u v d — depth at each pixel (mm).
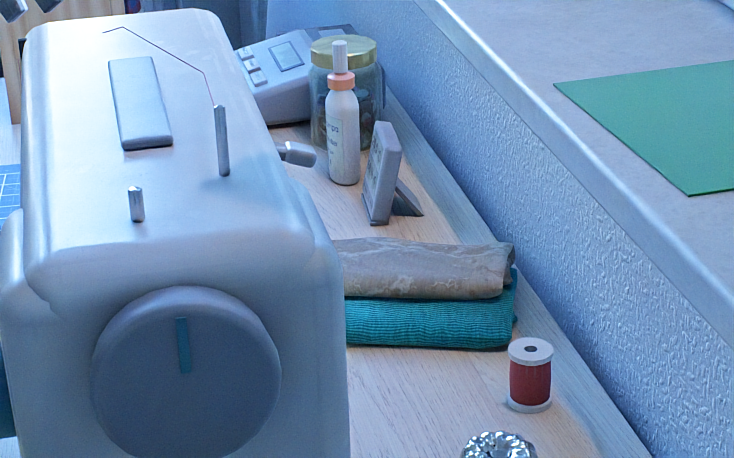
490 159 1213
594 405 923
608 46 1039
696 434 844
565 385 947
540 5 1140
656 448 912
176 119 659
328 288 552
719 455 815
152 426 531
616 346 962
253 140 635
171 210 565
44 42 779
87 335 535
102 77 718
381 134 1181
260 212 560
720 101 921
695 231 751
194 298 520
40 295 529
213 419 536
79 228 553
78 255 534
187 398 528
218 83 703
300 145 845
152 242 541
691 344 835
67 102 686
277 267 543
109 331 522
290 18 2263
